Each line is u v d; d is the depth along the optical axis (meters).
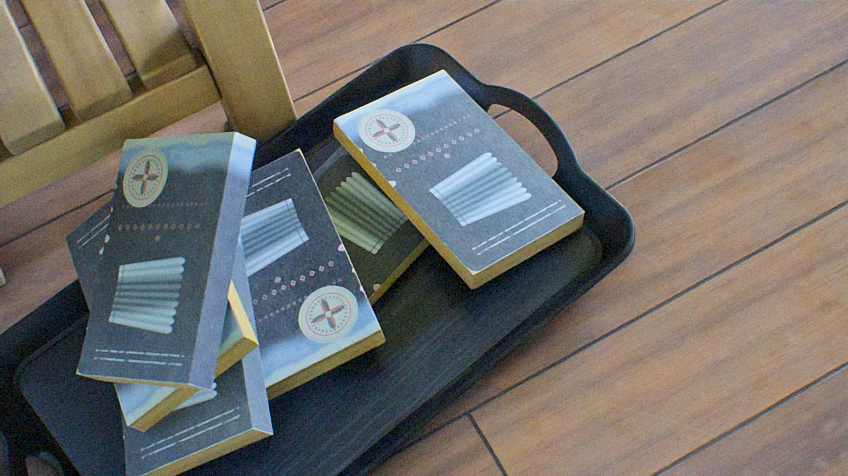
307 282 0.892
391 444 0.852
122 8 0.936
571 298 0.894
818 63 1.012
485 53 1.053
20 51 0.924
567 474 0.858
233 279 0.878
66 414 0.916
